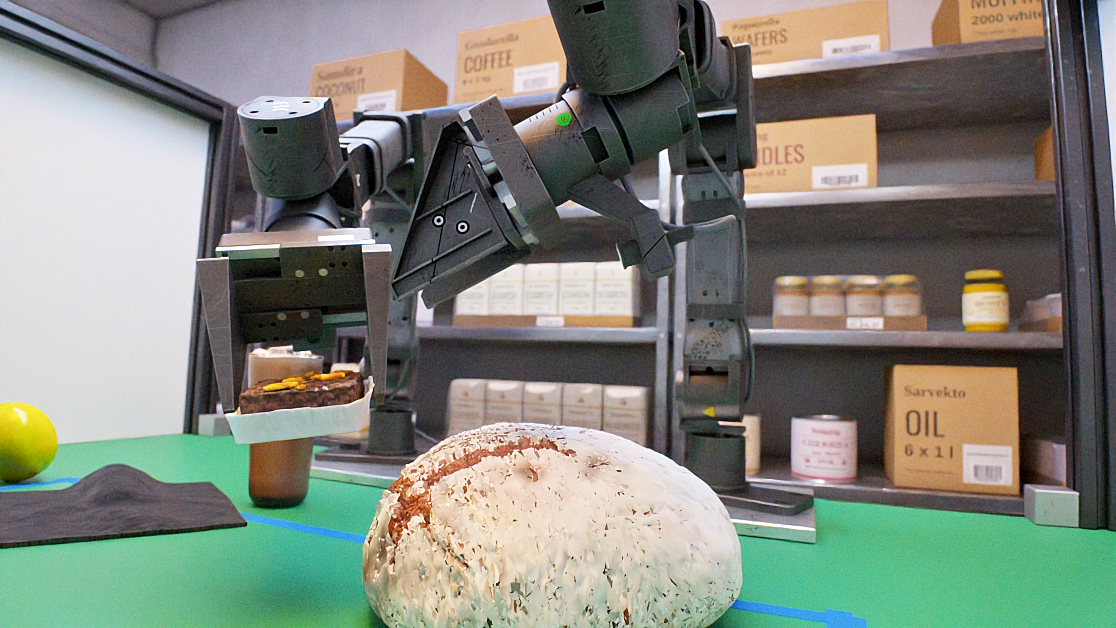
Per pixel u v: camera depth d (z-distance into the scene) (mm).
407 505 321
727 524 355
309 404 353
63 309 899
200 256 1105
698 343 623
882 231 1759
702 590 315
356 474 715
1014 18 1406
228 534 492
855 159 1512
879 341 1425
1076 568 458
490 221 351
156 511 532
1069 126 616
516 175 329
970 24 1438
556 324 1751
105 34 2952
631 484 329
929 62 1456
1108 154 600
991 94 1601
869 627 350
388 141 649
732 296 620
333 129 474
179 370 1078
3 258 824
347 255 404
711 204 616
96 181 943
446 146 356
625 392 1659
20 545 426
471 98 1912
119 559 416
